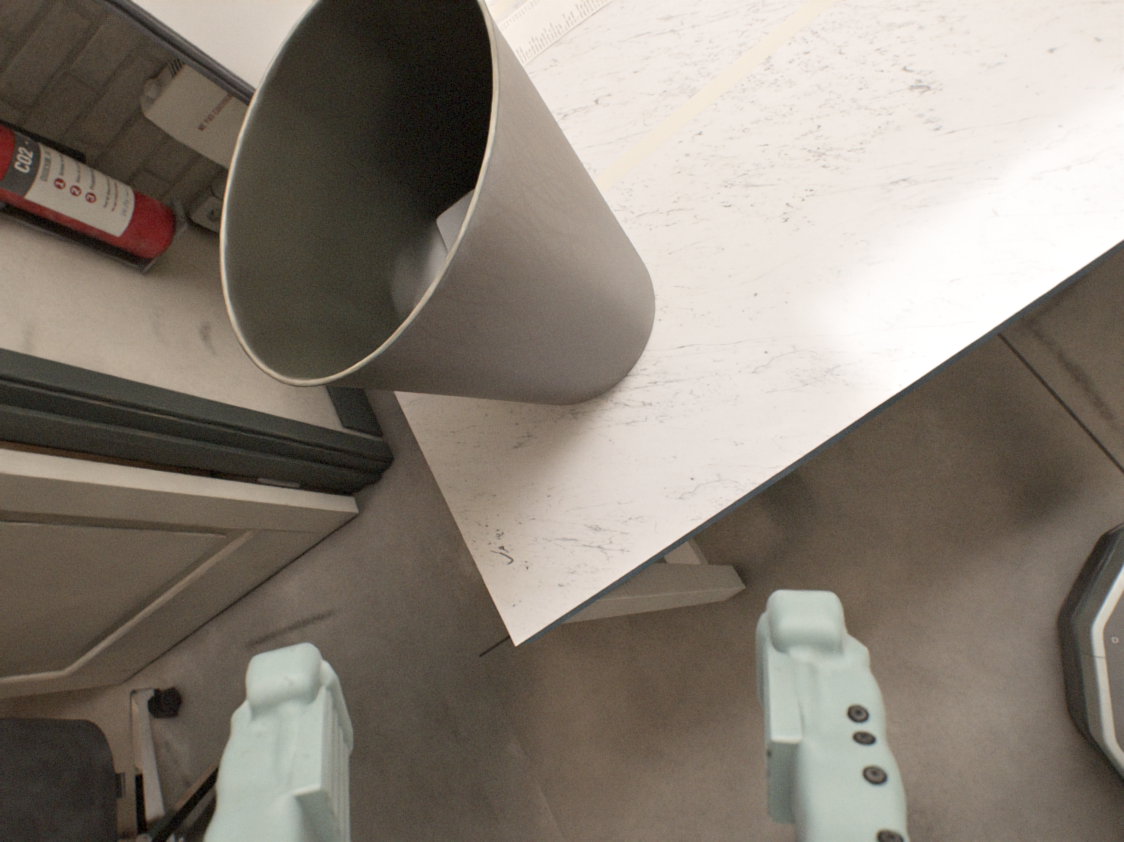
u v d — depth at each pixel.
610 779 1.344
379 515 1.705
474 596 1.548
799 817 0.120
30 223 1.195
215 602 1.808
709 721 1.281
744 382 0.578
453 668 1.541
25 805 1.151
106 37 1.258
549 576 0.628
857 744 0.125
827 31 0.597
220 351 1.431
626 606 0.807
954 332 0.514
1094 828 1.005
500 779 1.446
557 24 0.731
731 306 0.595
